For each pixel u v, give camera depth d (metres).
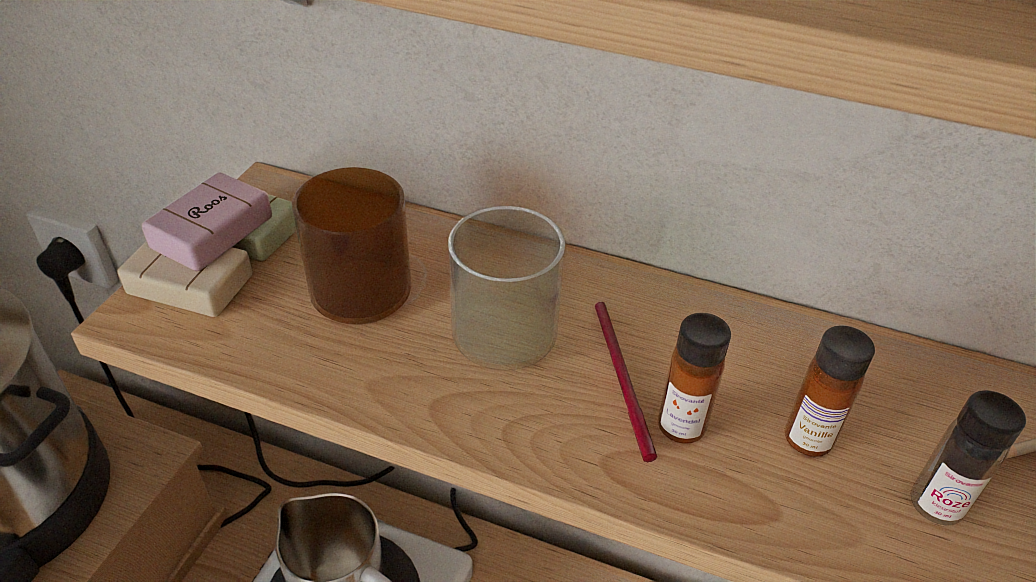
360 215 0.669
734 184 0.568
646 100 0.551
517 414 0.529
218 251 0.587
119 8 0.667
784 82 0.279
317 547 0.798
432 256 0.636
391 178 0.678
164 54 0.682
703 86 0.531
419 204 0.686
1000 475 0.505
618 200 0.611
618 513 0.480
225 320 0.582
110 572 0.755
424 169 0.659
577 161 0.602
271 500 0.937
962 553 0.467
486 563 0.889
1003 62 0.252
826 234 0.567
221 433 1.001
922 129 0.498
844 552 0.466
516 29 0.302
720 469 0.503
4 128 0.822
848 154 0.525
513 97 0.587
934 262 0.551
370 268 0.624
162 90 0.709
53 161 0.828
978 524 0.481
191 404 1.046
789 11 0.273
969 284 0.552
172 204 0.596
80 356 1.071
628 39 0.289
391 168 0.671
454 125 0.621
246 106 0.686
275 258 0.630
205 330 0.574
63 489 0.715
